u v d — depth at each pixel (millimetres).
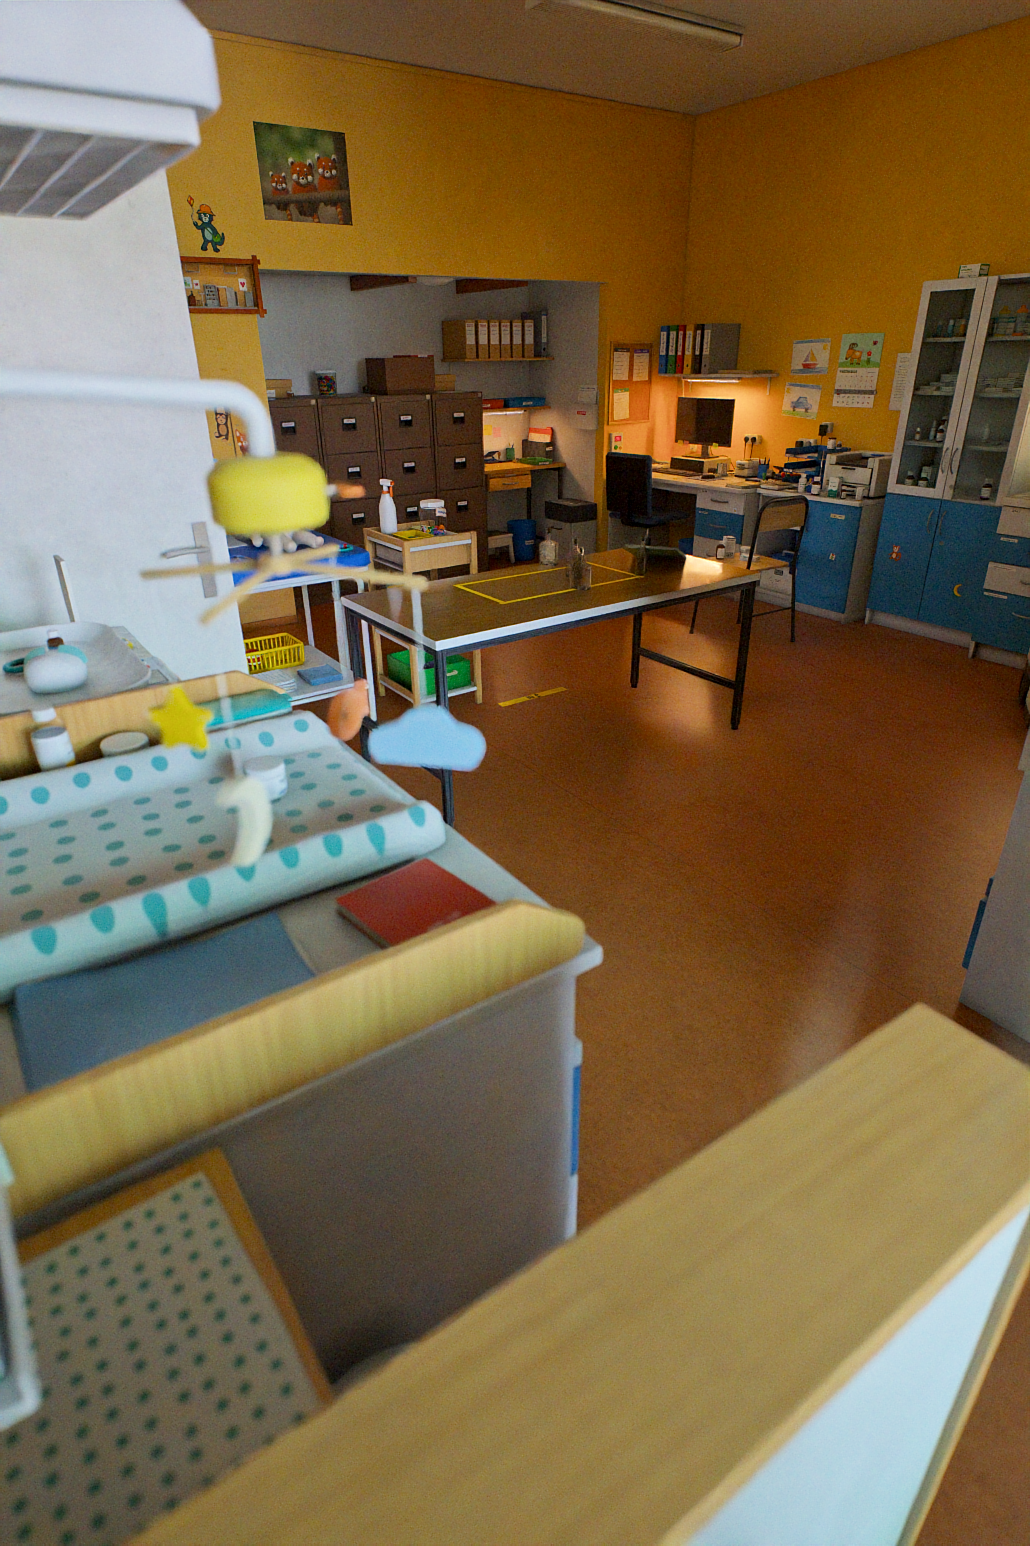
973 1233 552
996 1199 574
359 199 4829
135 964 1003
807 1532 671
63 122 691
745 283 5862
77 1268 669
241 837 625
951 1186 583
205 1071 763
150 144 755
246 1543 413
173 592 2502
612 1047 2108
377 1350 1079
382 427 5719
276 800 1328
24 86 670
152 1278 661
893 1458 760
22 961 947
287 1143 858
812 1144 616
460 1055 959
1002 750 3624
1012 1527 1240
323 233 4788
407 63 4702
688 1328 501
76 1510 528
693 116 5813
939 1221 560
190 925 1047
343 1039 843
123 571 2405
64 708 1467
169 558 2405
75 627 1972
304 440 5459
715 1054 2082
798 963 2386
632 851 2934
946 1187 583
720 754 3629
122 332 2194
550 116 5272
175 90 706
